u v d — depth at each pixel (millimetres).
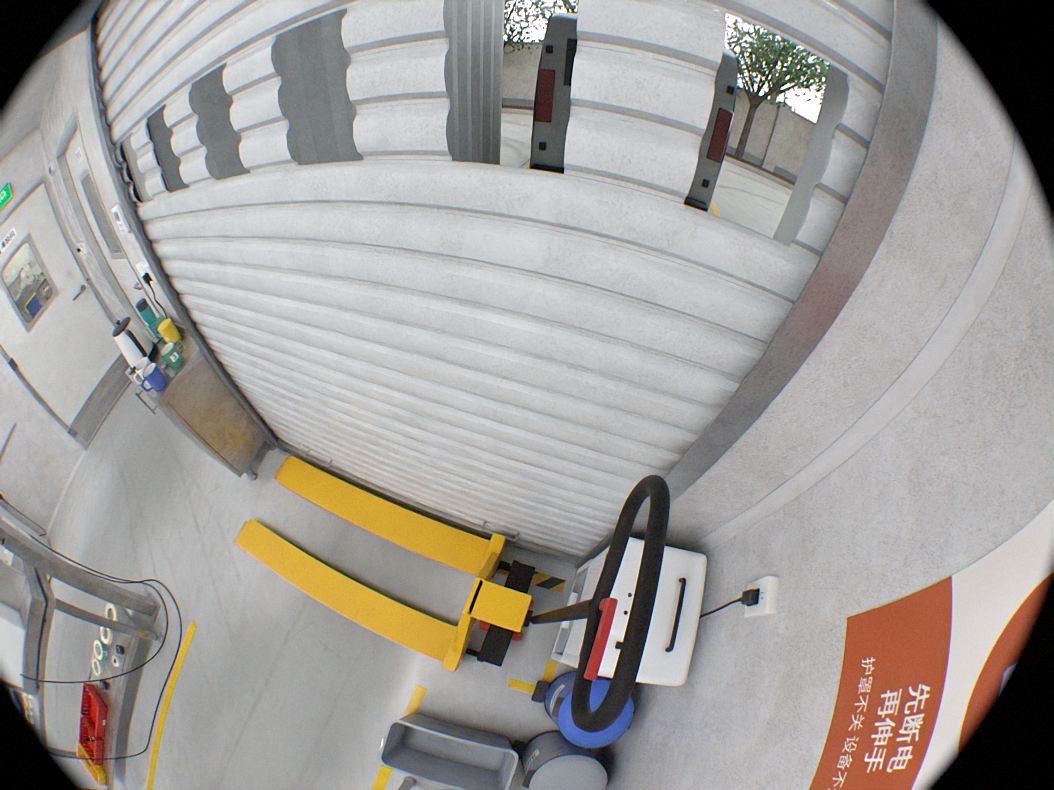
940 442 235
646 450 684
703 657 704
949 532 172
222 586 1227
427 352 671
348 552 1427
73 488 1293
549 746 821
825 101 200
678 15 163
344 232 498
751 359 431
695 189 2735
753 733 360
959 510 164
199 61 246
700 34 170
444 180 391
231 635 1088
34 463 919
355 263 547
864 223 204
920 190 154
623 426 643
